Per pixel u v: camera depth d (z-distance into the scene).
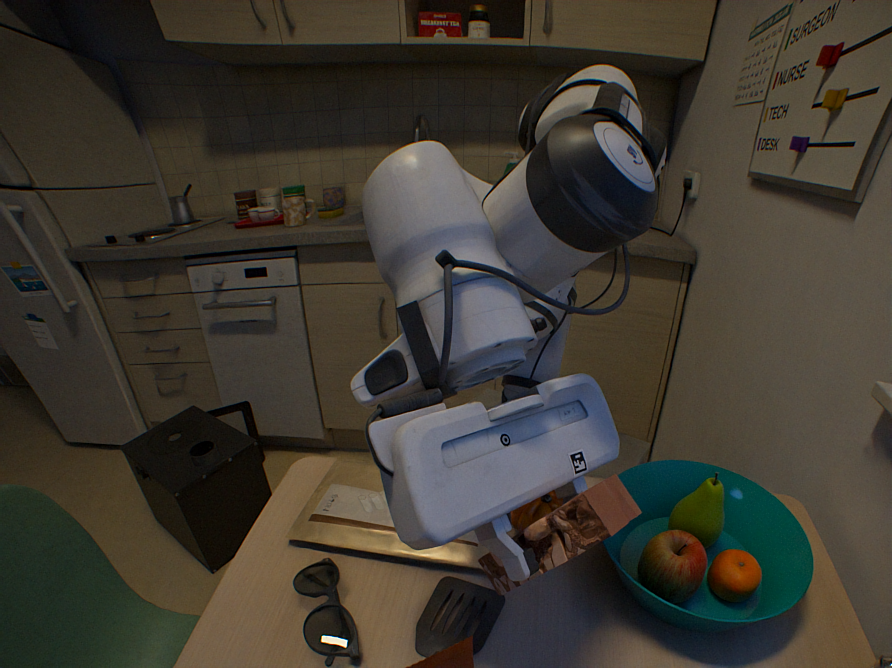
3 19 1.241
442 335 0.301
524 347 0.341
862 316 0.576
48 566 0.598
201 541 1.369
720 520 0.556
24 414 2.192
